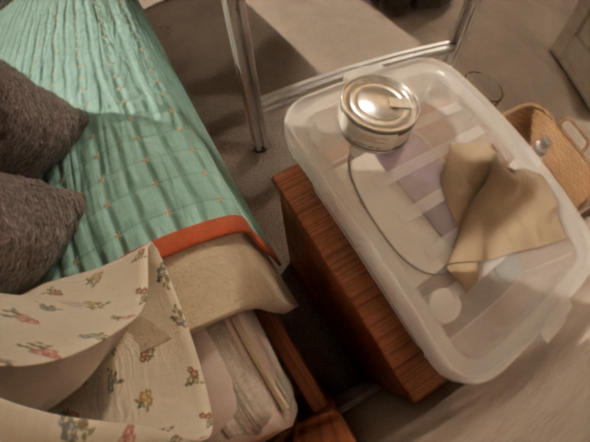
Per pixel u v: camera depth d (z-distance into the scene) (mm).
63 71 456
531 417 197
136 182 355
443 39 1311
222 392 309
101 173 356
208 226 353
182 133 420
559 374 223
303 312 858
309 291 837
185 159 394
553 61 1313
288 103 893
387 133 305
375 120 310
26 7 679
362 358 589
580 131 627
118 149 372
